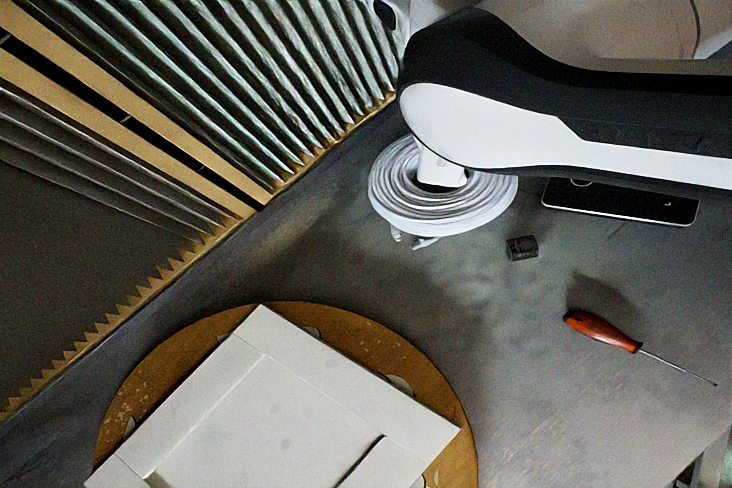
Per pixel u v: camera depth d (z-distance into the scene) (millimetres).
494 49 197
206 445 528
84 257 539
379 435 489
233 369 548
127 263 610
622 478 471
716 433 467
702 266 526
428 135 246
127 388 590
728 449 1143
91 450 615
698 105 154
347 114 659
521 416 513
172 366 587
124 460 538
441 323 570
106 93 412
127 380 595
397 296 596
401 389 510
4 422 636
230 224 667
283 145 621
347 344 545
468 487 463
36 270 517
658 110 162
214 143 545
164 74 477
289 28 498
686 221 529
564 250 568
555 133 198
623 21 208
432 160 397
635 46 212
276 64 515
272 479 498
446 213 563
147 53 439
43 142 442
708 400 479
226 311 599
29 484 618
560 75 185
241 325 566
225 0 428
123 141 456
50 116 408
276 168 685
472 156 240
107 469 538
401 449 474
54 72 617
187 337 597
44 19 357
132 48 432
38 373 643
